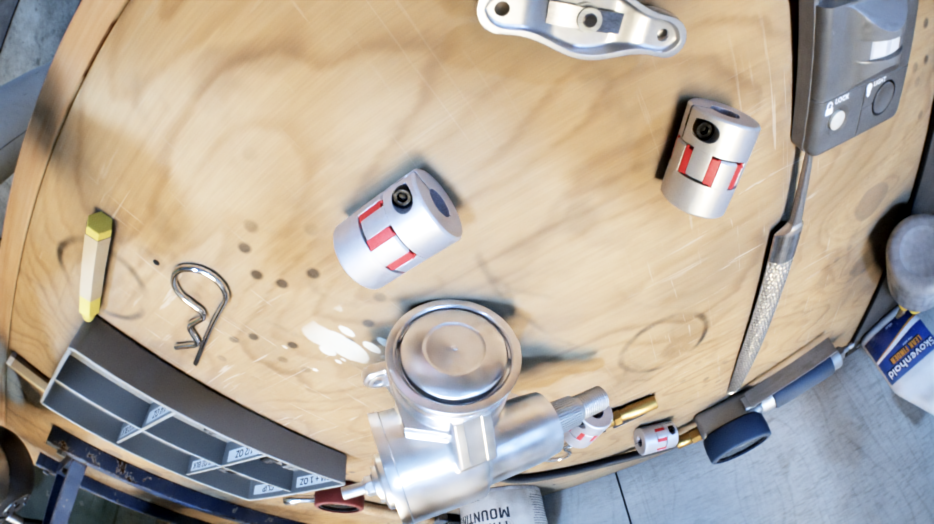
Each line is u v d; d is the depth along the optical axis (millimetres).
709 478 410
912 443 264
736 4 103
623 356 251
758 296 221
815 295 246
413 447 158
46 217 116
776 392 327
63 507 248
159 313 170
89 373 191
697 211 133
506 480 392
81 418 212
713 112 114
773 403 328
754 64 119
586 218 165
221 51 97
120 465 328
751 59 118
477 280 182
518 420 183
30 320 157
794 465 354
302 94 113
